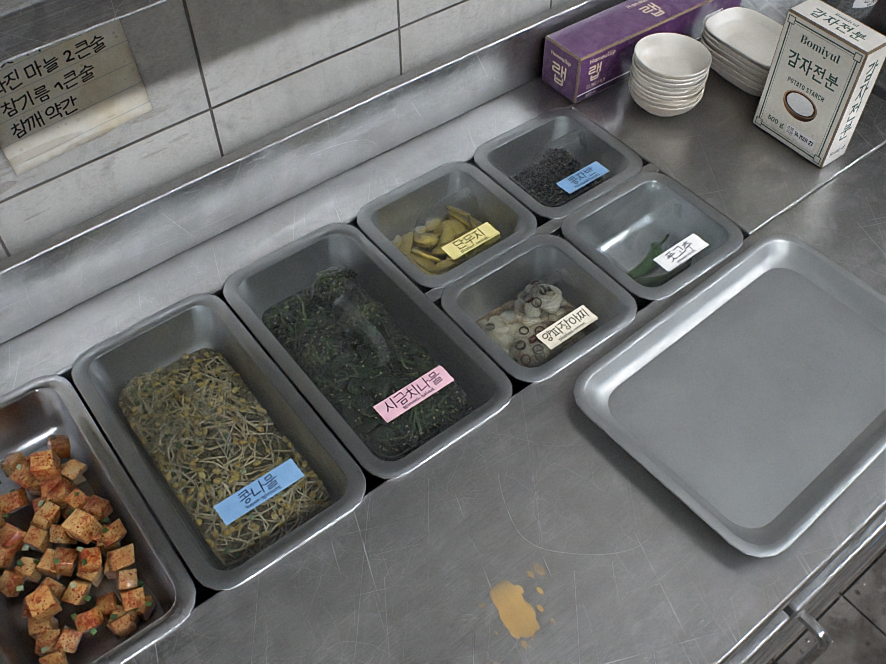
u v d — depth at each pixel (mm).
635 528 785
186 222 974
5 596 798
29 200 855
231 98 935
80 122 837
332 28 962
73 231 895
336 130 1032
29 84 779
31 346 914
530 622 730
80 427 847
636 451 810
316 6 929
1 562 797
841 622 1585
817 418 855
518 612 735
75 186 880
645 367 894
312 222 1031
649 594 745
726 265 959
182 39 852
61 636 752
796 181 1080
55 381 882
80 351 910
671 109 1124
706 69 1096
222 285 969
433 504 800
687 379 885
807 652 1006
